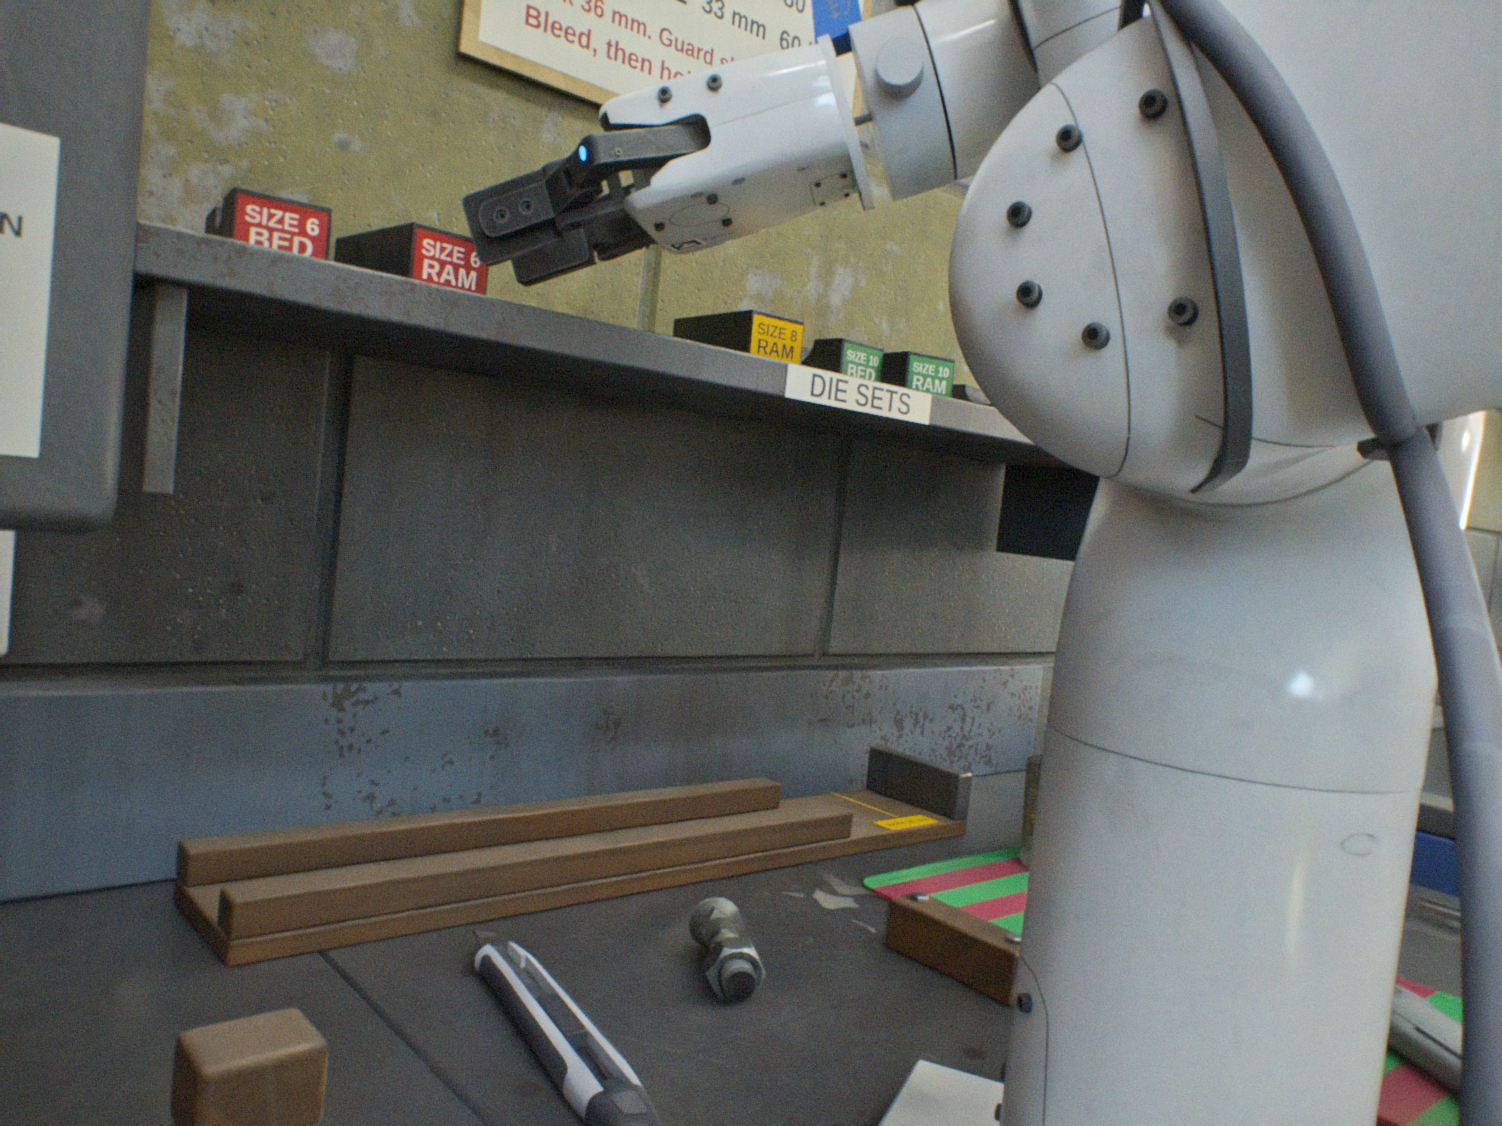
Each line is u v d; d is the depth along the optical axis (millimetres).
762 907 620
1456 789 131
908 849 759
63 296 216
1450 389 189
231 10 573
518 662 725
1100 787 286
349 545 641
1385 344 183
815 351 720
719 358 585
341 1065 413
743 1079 433
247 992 462
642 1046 451
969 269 233
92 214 218
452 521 680
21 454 214
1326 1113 270
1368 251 187
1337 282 183
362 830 588
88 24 214
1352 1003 270
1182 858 271
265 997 459
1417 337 186
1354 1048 272
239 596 606
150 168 557
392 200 636
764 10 780
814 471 872
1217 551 289
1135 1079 276
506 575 708
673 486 785
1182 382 208
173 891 558
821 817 709
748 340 636
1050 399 225
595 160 446
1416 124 181
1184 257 203
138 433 430
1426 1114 458
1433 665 276
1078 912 289
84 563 557
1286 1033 266
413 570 668
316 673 642
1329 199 181
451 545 682
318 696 608
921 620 975
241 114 581
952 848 772
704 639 818
